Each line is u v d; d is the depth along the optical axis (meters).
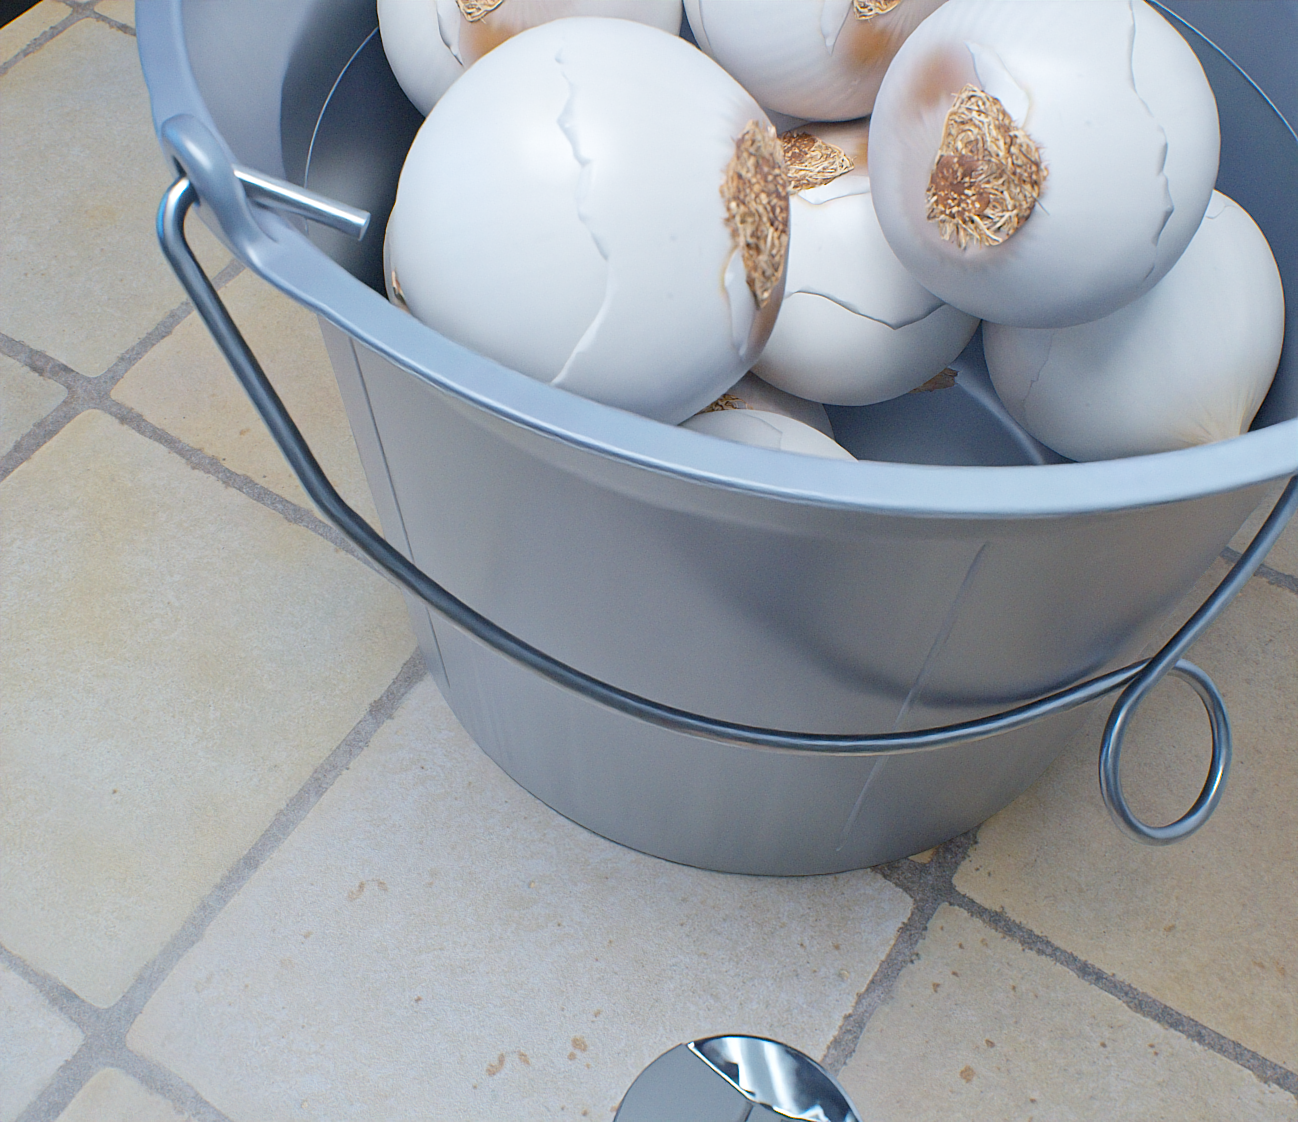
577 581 0.327
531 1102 0.408
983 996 0.429
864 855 0.437
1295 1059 0.420
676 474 0.244
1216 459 0.247
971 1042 0.421
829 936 0.438
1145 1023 0.426
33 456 0.531
